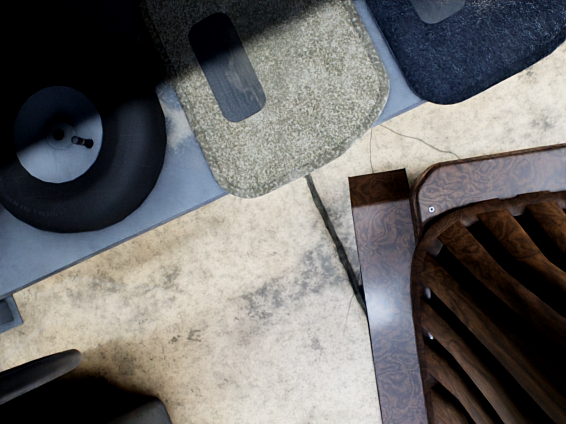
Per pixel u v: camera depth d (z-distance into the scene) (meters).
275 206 0.910
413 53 0.670
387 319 0.745
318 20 0.689
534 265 0.521
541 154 0.650
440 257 0.654
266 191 0.700
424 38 0.668
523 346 0.380
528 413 0.343
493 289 0.496
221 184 0.709
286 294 0.906
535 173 0.651
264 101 0.699
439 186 0.668
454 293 0.554
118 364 0.954
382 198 0.752
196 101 0.715
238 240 0.920
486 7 0.656
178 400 0.936
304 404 0.901
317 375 0.897
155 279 0.943
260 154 0.701
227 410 0.922
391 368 0.743
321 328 0.897
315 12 0.690
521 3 0.650
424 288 0.646
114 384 0.955
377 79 0.678
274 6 0.698
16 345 0.986
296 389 0.903
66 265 0.754
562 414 0.287
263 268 0.913
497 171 0.658
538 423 0.329
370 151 0.885
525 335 0.441
